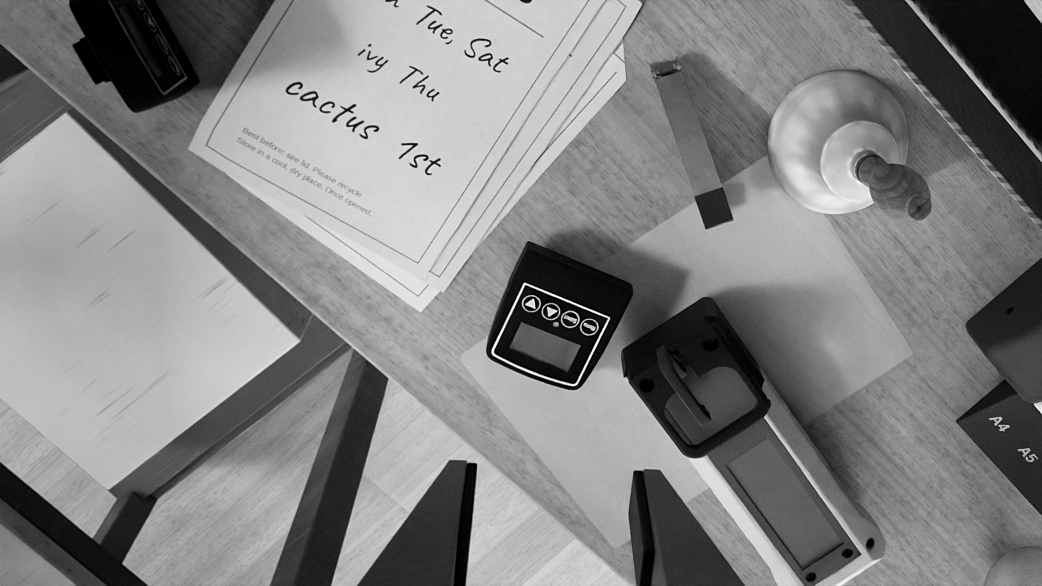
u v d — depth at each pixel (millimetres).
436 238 743
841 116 734
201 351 1336
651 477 268
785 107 757
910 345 829
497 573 1753
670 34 739
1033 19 777
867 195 732
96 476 1352
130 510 1438
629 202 763
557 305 744
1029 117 795
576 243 764
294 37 696
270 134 707
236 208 718
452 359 768
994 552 888
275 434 1633
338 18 697
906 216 633
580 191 755
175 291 1313
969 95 586
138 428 1346
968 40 773
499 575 1755
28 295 1285
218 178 711
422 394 771
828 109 744
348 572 1708
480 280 758
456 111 725
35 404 1317
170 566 1655
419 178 731
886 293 815
